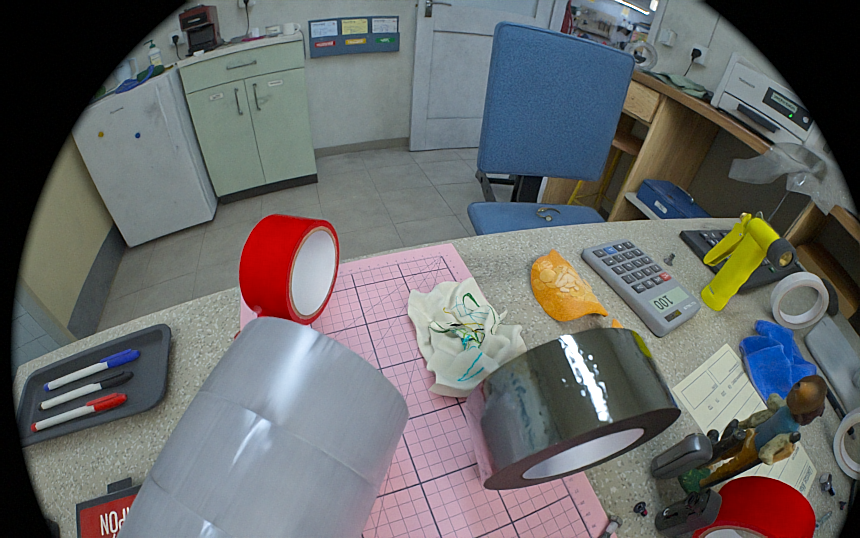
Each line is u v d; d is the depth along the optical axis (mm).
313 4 1205
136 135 960
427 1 1308
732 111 648
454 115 2019
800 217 548
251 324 163
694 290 398
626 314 352
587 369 148
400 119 2022
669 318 329
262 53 1072
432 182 1894
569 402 143
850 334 427
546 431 143
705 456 196
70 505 169
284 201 1687
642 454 257
